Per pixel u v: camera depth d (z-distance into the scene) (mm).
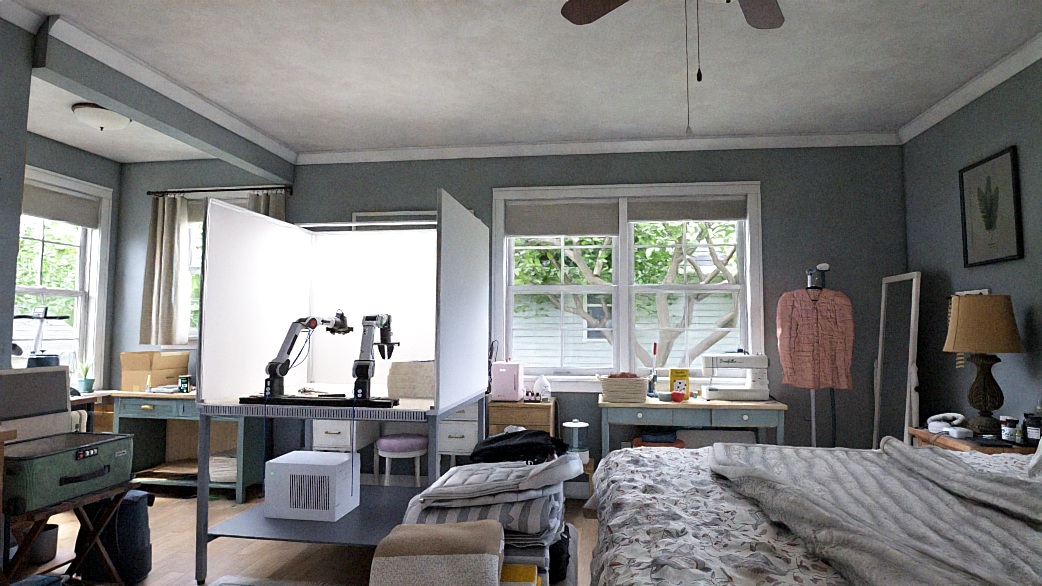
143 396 4046
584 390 4153
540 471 1419
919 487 1722
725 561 1273
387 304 3716
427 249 3704
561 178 4297
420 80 3213
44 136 4100
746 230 4136
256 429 4110
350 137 4177
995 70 2943
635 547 1387
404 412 2538
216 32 2669
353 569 2867
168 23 2581
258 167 4096
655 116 3747
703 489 1816
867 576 1021
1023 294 2821
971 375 3241
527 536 1397
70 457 2190
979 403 2772
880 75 3094
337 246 3789
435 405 2553
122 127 3710
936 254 3592
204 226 2765
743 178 4125
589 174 4272
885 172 4001
